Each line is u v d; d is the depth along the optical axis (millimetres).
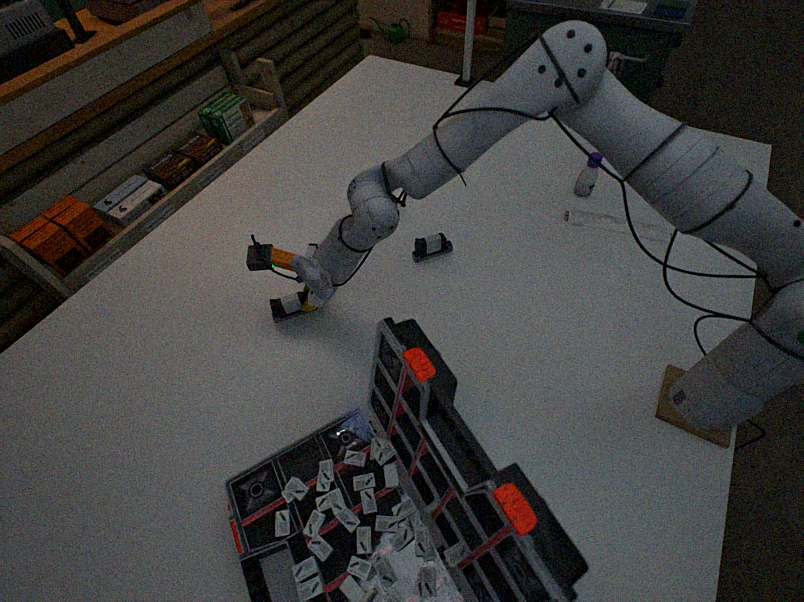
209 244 1023
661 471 665
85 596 610
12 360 857
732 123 2517
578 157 1139
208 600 599
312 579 559
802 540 1270
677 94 2734
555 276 905
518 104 509
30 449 744
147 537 651
